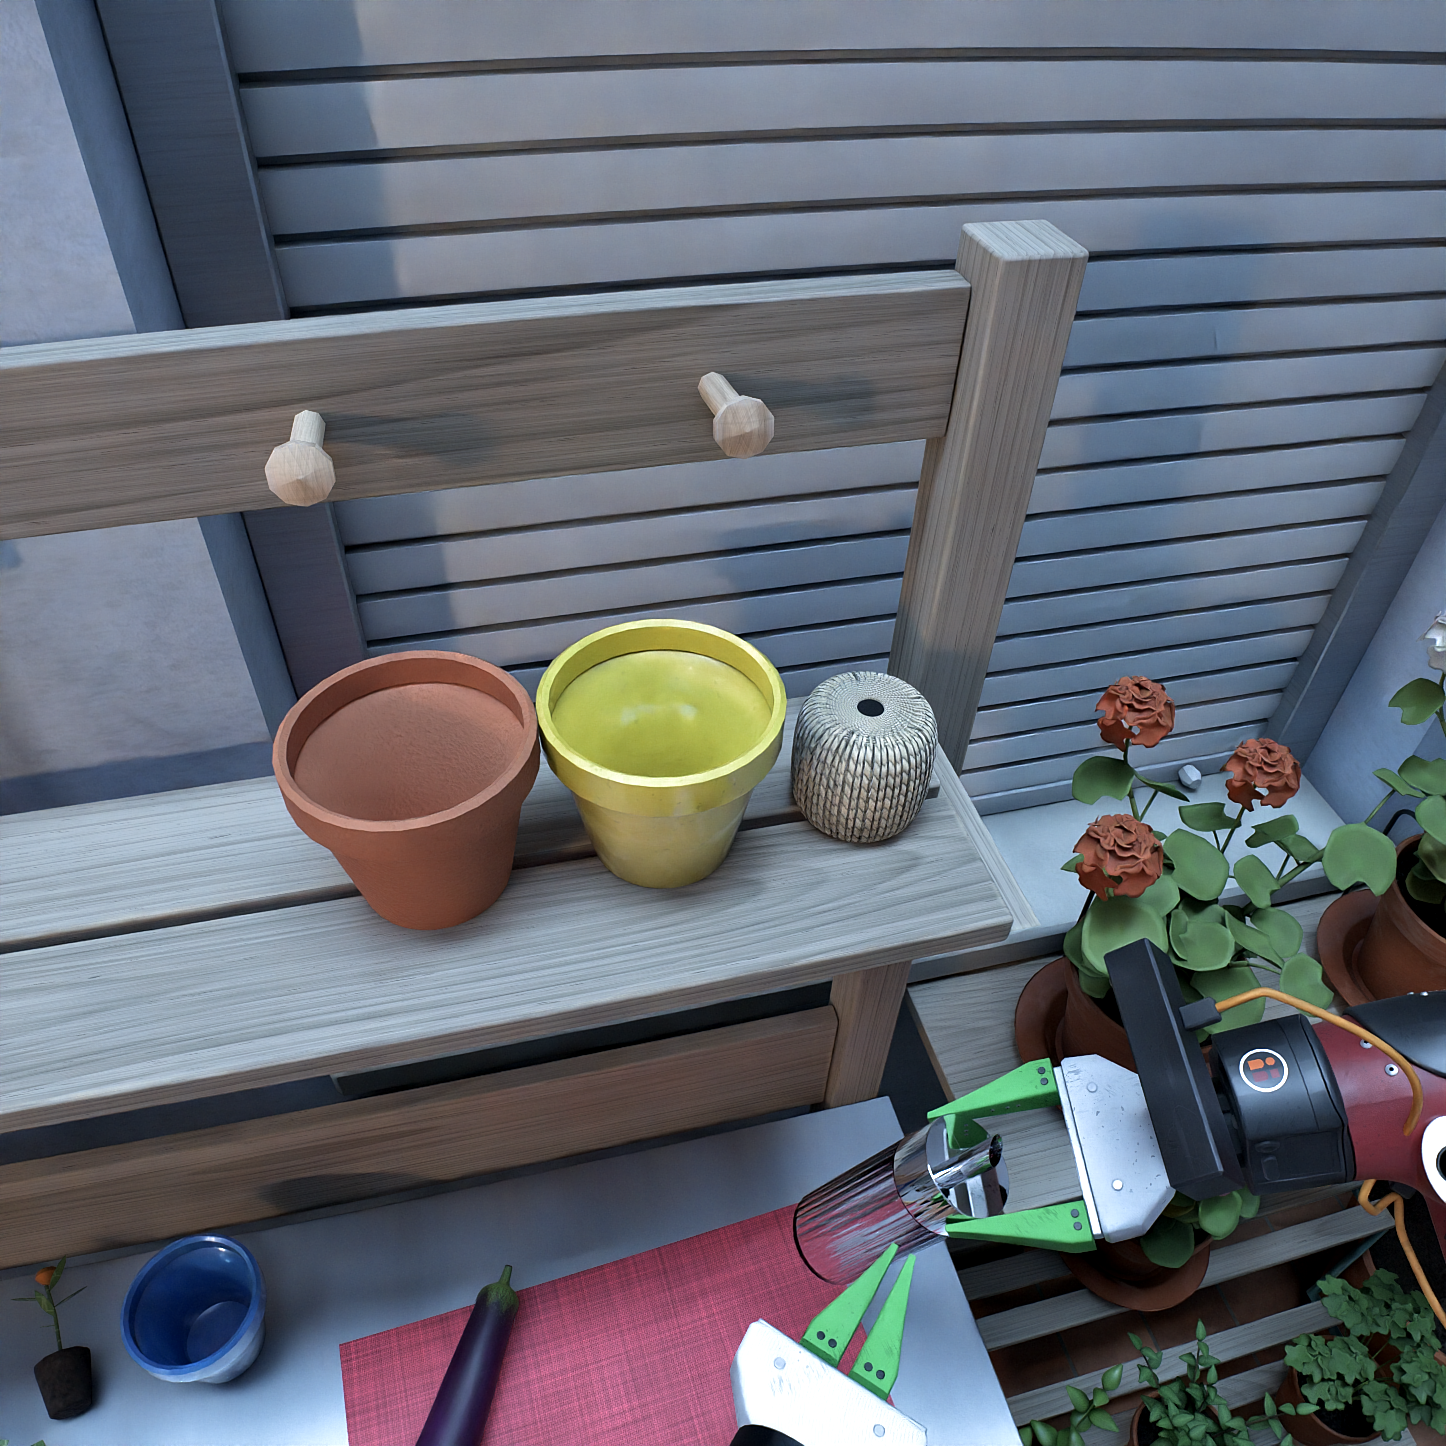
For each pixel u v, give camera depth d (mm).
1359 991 1011
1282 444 901
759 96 617
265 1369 813
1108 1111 613
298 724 510
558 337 471
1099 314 775
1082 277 491
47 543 565
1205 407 855
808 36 602
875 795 555
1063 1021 999
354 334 449
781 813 609
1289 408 866
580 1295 859
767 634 898
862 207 680
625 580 823
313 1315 843
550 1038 938
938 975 1025
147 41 511
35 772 660
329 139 579
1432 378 880
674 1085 923
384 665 539
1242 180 722
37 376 428
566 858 590
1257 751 780
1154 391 822
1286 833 827
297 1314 843
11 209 459
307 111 567
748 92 614
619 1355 827
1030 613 949
